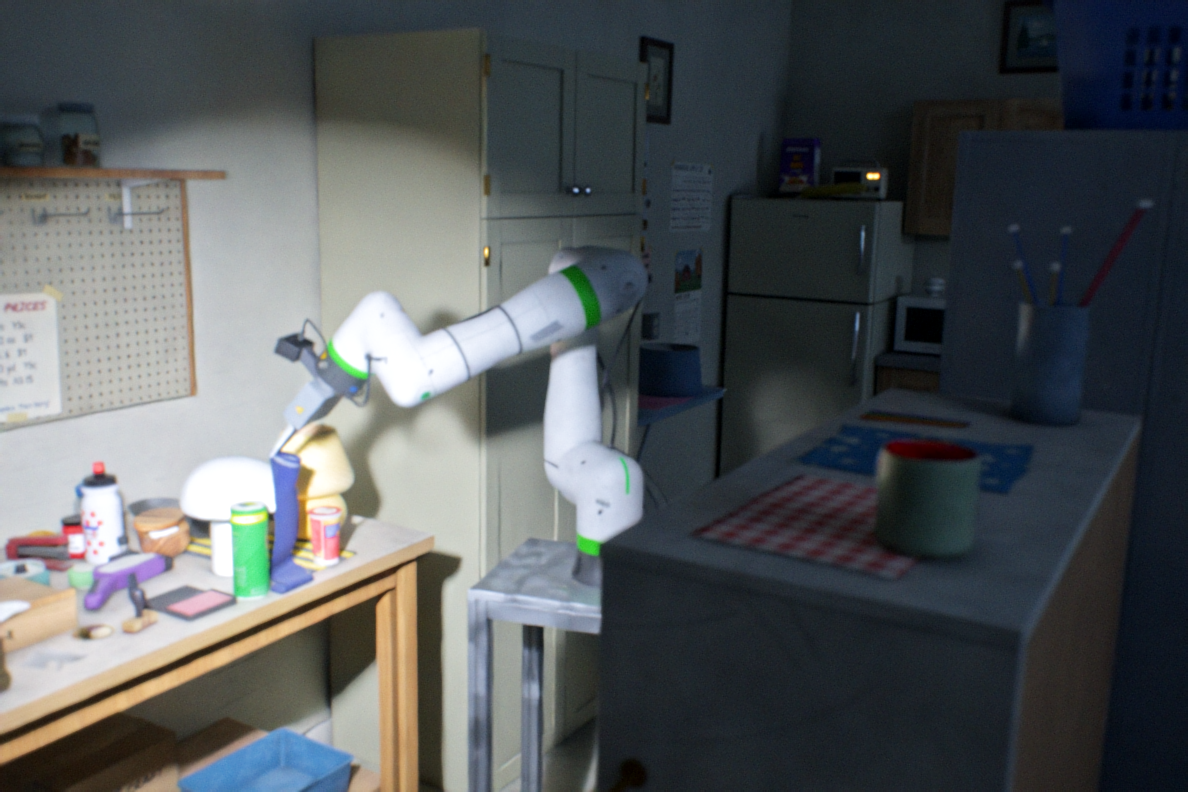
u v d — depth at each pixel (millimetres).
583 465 2203
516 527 3032
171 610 1999
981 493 1270
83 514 2230
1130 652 2128
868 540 1084
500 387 2889
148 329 2558
